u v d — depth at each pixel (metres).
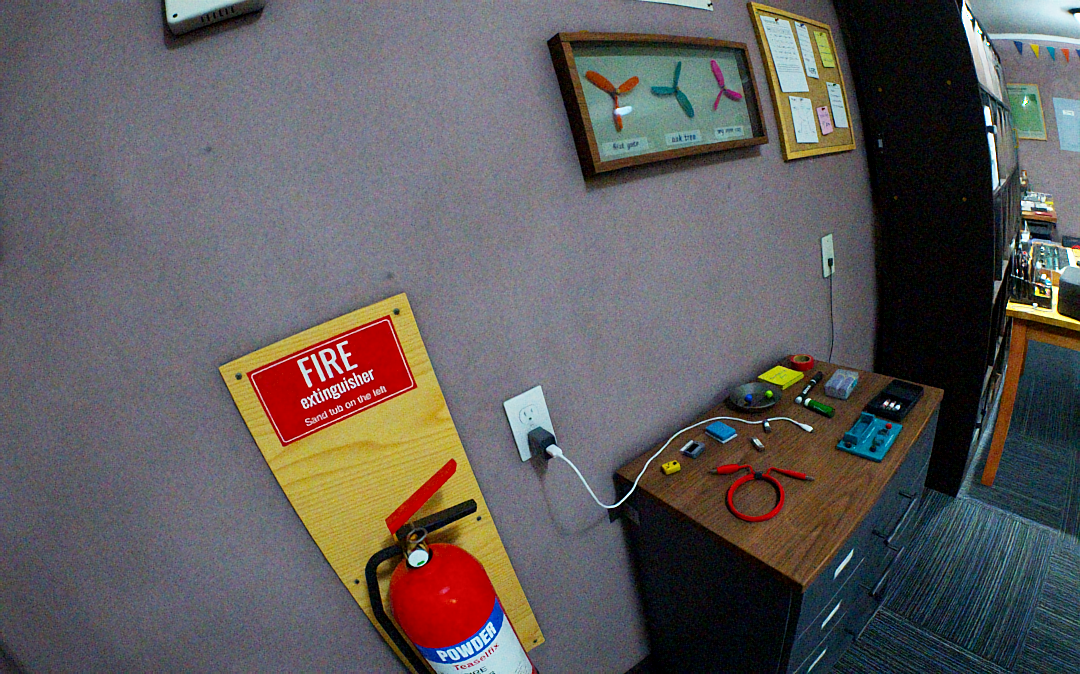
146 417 0.439
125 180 0.372
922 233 1.053
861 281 1.224
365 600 0.620
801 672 0.615
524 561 0.770
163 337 0.436
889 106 0.965
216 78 0.396
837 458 0.646
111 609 0.428
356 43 0.466
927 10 0.688
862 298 1.248
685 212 0.784
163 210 0.406
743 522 0.597
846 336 1.226
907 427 0.641
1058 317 0.767
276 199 0.472
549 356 0.704
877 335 1.375
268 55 0.419
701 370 0.891
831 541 0.506
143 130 0.368
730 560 0.601
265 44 0.413
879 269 1.295
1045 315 0.807
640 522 0.818
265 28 0.406
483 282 0.625
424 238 0.572
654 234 0.758
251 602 0.542
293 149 0.467
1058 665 0.443
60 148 0.311
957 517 1.114
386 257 0.553
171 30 0.338
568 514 0.795
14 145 0.266
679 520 0.689
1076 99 1.603
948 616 0.838
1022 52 1.964
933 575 0.983
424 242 0.573
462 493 0.666
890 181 1.079
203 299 0.453
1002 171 1.077
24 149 0.278
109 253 0.381
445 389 0.631
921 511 1.219
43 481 0.365
